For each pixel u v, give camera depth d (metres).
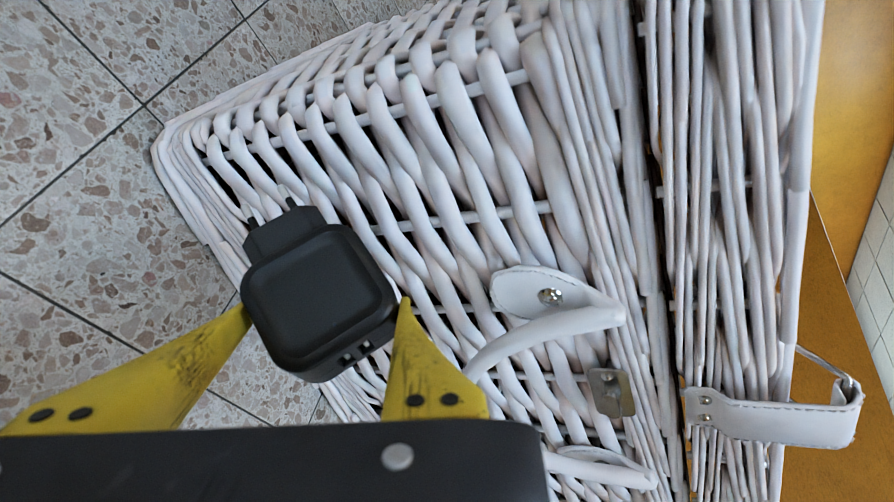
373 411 0.332
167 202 0.246
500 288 0.204
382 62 0.176
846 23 3.677
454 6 0.263
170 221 0.247
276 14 0.329
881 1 3.511
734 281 0.164
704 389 0.198
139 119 0.237
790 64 0.120
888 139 4.345
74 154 0.209
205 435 0.088
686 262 0.167
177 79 0.257
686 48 0.126
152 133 0.242
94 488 0.075
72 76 0.211
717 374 0.195
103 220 0.218
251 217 0.194
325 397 0.340
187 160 0.226
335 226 0.178
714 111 0.133
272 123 0.205
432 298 0.469
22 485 0.076
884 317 4.930
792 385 1.448
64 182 0.205
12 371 0.184
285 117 0.197
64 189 0.205
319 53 0.315
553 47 0.141
